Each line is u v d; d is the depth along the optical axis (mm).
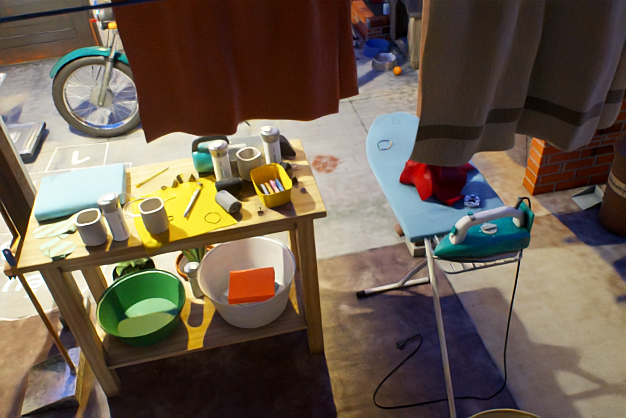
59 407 2328
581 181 3135
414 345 2441
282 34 1052
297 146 2204
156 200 1859
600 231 2884
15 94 4560
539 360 2339
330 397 2281
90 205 1964
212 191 2022
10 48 4893
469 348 2409
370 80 4295
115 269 2694
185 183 2071
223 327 2339
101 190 2004
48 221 1963
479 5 792
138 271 2444
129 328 2368
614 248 2787
